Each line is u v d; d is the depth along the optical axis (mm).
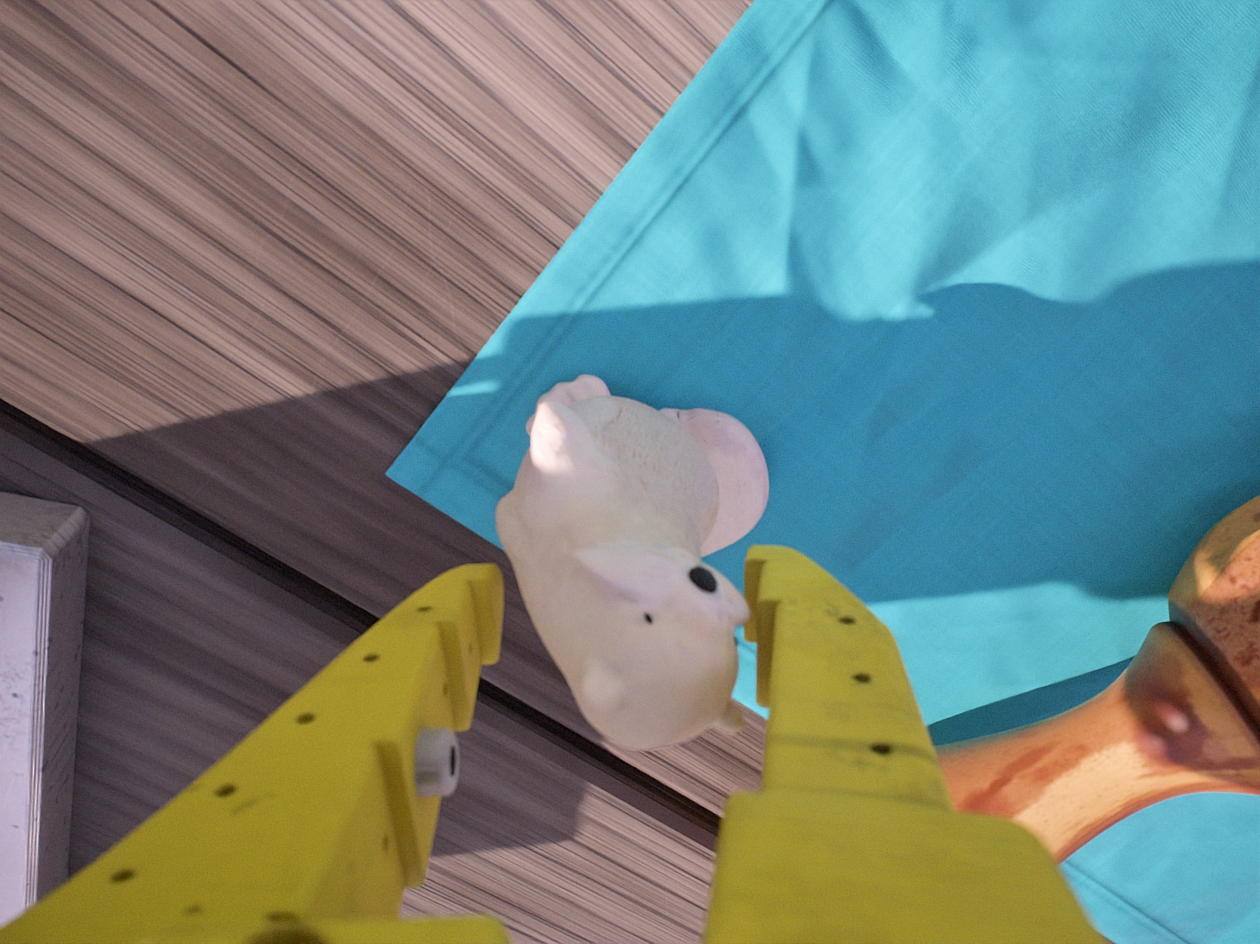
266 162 135
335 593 176
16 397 146
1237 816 208
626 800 192
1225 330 159
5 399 148
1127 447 166
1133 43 138
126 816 181
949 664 183
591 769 189
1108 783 158
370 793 78
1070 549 174
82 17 126
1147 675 159
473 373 150
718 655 92
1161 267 153
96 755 175
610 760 195
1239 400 165
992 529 171
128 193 135
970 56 137
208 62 129
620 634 92
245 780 77
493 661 114
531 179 139
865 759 76
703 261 146
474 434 154
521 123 136
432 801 93
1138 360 160
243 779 77
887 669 88
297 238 140
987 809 161
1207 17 138
